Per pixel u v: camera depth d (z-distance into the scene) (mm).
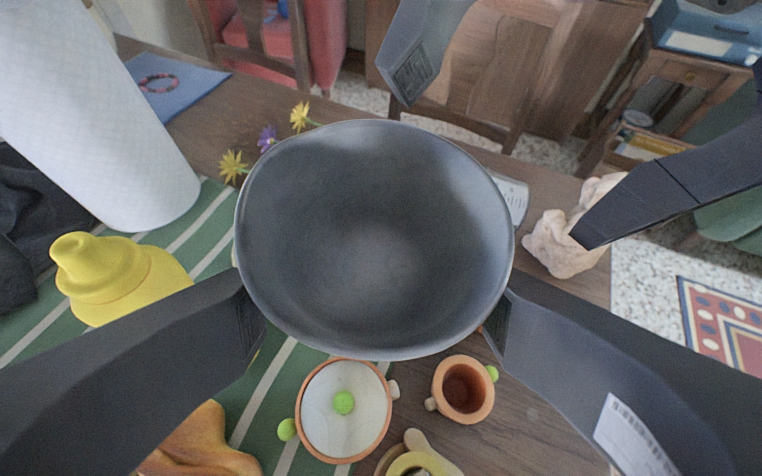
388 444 274
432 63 127
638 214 76
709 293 1262
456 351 325
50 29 234
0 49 219
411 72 123
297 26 875
